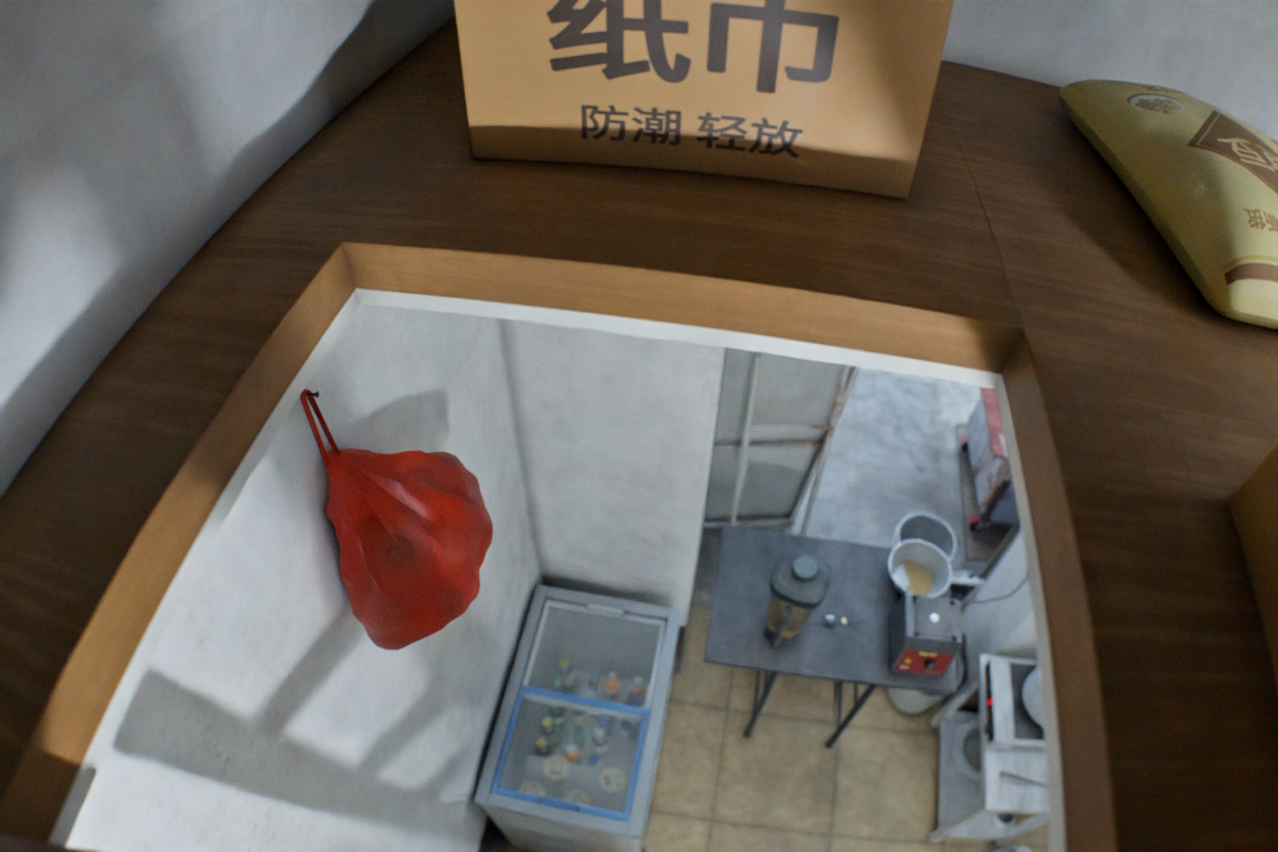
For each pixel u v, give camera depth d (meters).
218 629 0.825
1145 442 0.527
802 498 3.476
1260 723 0.360
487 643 2.098
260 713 0.931
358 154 0.829
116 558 0.447
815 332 0.676
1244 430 0.537
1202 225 0.643
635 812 2.038
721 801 2.783
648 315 0.701
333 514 1.069
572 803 2.023
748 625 2.440
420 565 1.082
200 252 0.699
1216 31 0.931
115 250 0.581
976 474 3.674
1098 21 0.999
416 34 1.090
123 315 0.609
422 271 0.711
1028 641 2.501
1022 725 2.226
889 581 2.545
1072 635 0.443
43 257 0.495
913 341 0.659
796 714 3.033
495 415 1.895
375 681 1.331
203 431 0.529
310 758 1.085
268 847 0.951
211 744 0.812
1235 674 0.386
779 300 0.658
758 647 2.384
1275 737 0.351
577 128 0.762
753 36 0.655
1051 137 0.917
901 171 0.734
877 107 0.686
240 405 0.573
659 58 0.688
